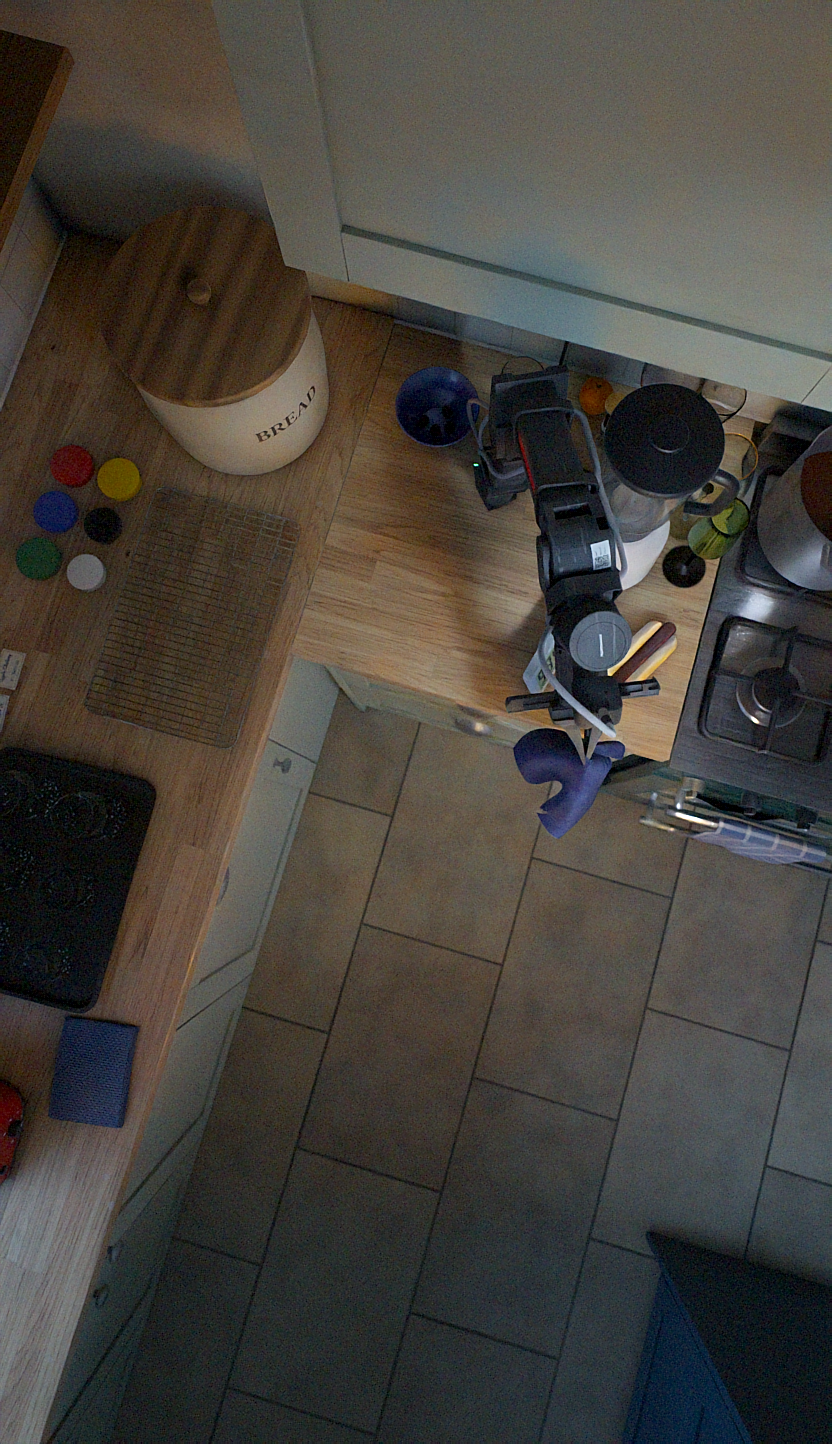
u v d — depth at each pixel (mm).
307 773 1955
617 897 2151
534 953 2132
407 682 1298
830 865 2163
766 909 2148
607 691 790
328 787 2186
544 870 2159
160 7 930
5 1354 1170
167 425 1207
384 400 1359
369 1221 2046
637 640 1266
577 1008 2114
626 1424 1843
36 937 1243
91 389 1360
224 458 1260
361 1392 1995
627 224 649
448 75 565
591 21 502
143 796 1272
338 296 1371
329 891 2150
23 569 1306
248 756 1282
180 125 1097
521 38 525
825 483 1265
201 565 1322
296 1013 2110
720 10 475
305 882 2153
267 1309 2019
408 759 2199
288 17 548
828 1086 2092
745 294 687
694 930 2140
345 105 614
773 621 1346
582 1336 2014
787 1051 2104
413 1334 2012
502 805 2180
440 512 1335
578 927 2141
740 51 495
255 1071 2091
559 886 2154
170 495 1318
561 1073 2093
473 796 2183
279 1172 2059
